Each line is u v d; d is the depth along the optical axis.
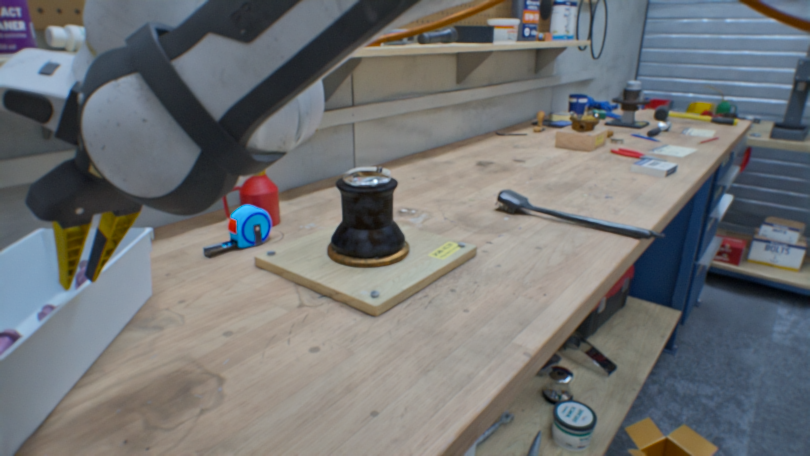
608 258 0.874
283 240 0.933
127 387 0.550
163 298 0.730
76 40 0.732
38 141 0.816
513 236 0.963
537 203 1.147
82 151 0.423
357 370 0.581
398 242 0.812
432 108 1.639
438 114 1.673
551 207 1.122
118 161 0.281
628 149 1.620
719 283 2.777
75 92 0.368
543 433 1.456
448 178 1.332
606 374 1.692
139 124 0.271
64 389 0.532
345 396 0.540
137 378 0.564
